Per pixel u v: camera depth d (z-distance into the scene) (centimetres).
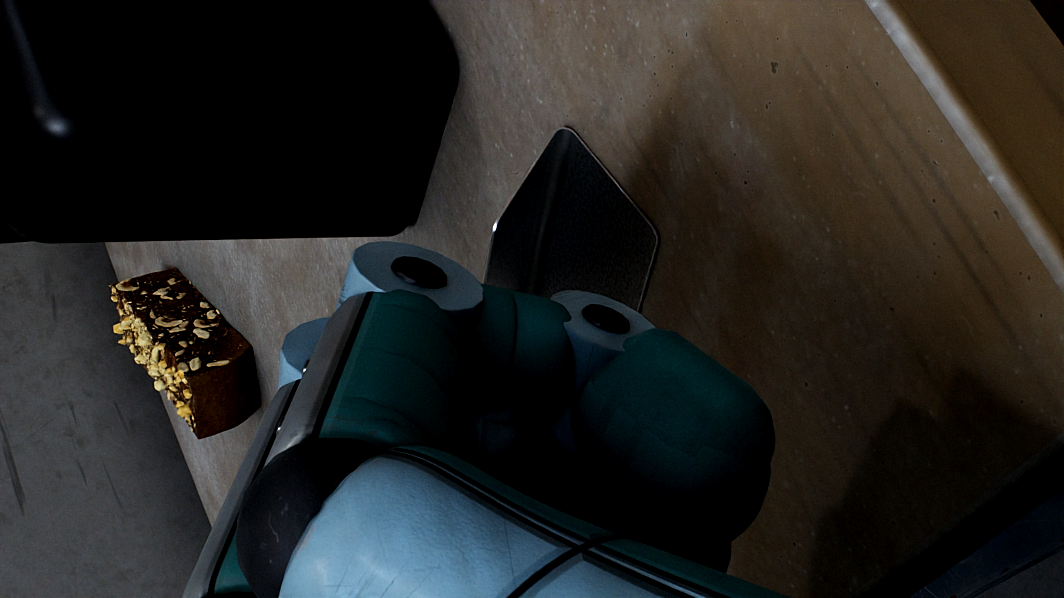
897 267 21.2
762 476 16.3
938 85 19.5
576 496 19.0
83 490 74.3
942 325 20.6
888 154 20.7
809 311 23.4
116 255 77.4
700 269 26.0
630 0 25.7
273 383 54.3
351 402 13.2
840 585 24.6
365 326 14.7
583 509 19.4
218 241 56.3
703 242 25.7
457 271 16.7
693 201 25.6
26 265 80.2
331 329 15.0
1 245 80.3
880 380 22.2
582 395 16.5
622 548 11.6
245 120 30.3
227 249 55.3
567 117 28.9
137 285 62.6
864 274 21.9
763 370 25.0
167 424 77.7
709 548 17.9
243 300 55.1
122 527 73.8
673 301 27.1
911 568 23.0
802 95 22.1
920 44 19.8
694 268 26.2
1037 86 19.9
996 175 19.0
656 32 25.2
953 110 19.4
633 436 16.1
